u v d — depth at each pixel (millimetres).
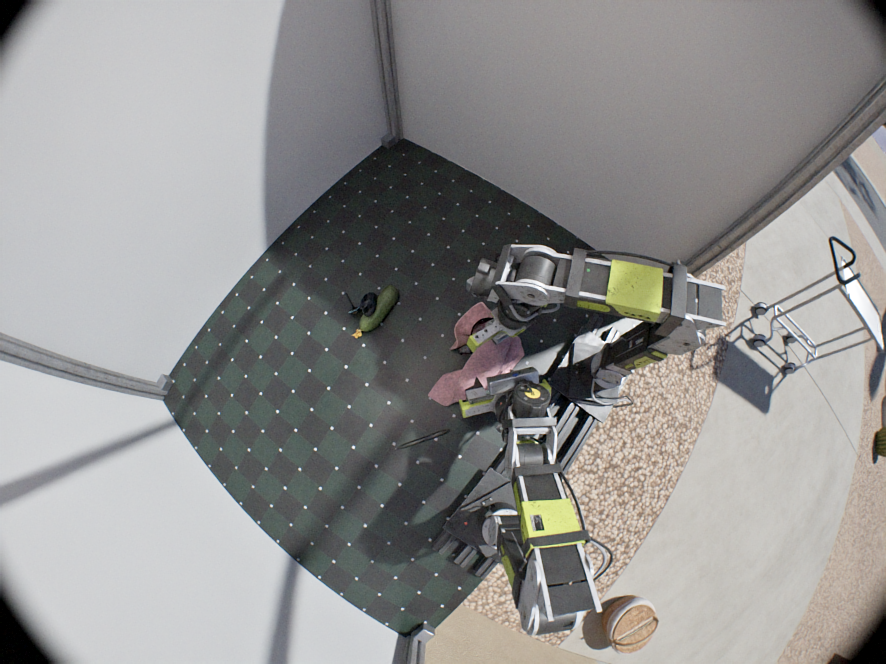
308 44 521
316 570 597
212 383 743
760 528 1195
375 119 914
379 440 723
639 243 770
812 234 2172
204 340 782
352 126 855
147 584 217
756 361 1612
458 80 698
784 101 238
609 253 392
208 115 453
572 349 770
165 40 254
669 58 347
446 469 706
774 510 1227
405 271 869
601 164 660
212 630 239
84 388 403
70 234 293
